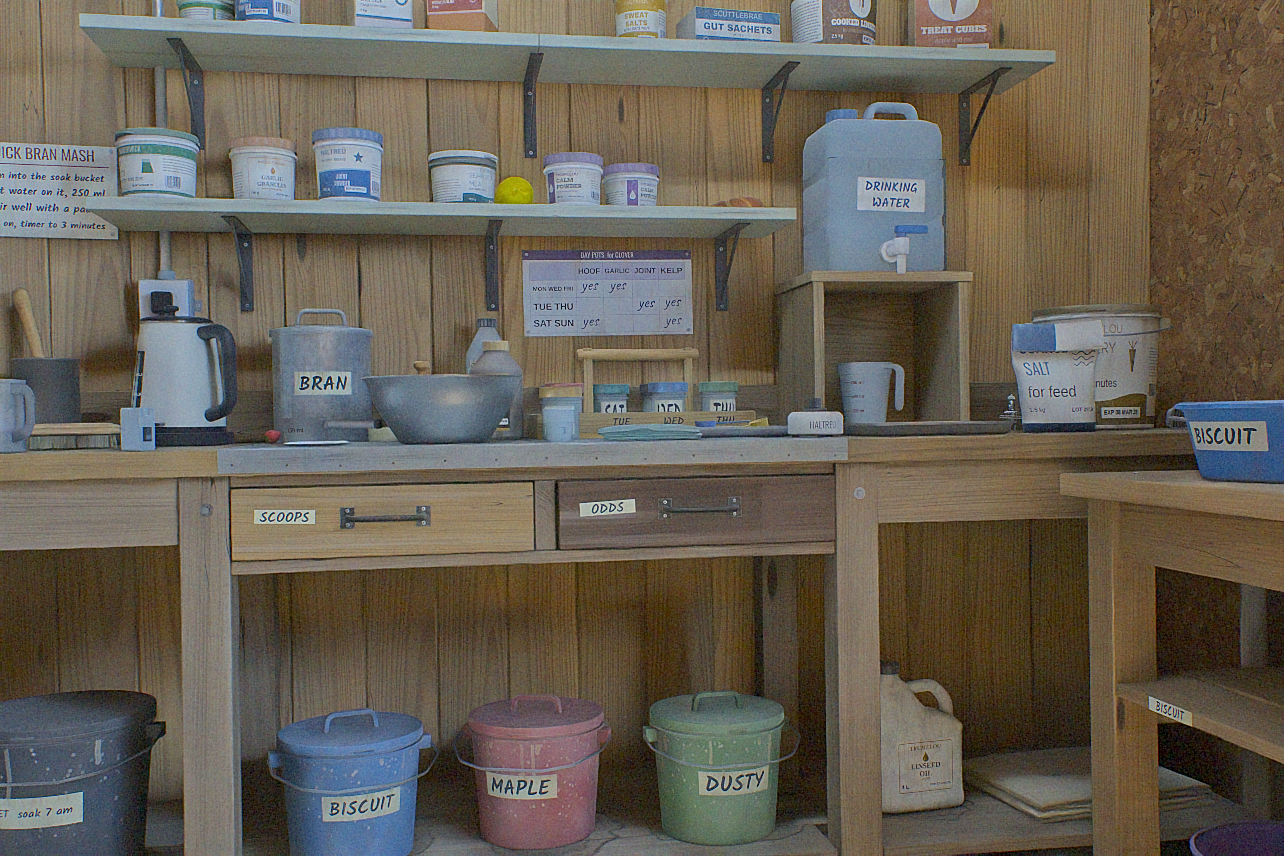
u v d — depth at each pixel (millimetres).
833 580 1986
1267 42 2298
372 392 1930
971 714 2620
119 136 2130
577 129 2461
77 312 2313
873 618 1979
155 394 2103
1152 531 1776
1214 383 2461
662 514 1910
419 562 1868
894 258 2289
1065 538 2645
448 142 2419
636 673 2497
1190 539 1688
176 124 2337
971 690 2619
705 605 2518
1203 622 2511
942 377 2392
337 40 2163
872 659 1980
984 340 2609
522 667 2459
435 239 2418
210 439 2125
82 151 2305
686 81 2452
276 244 2369
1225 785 2456
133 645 2339
